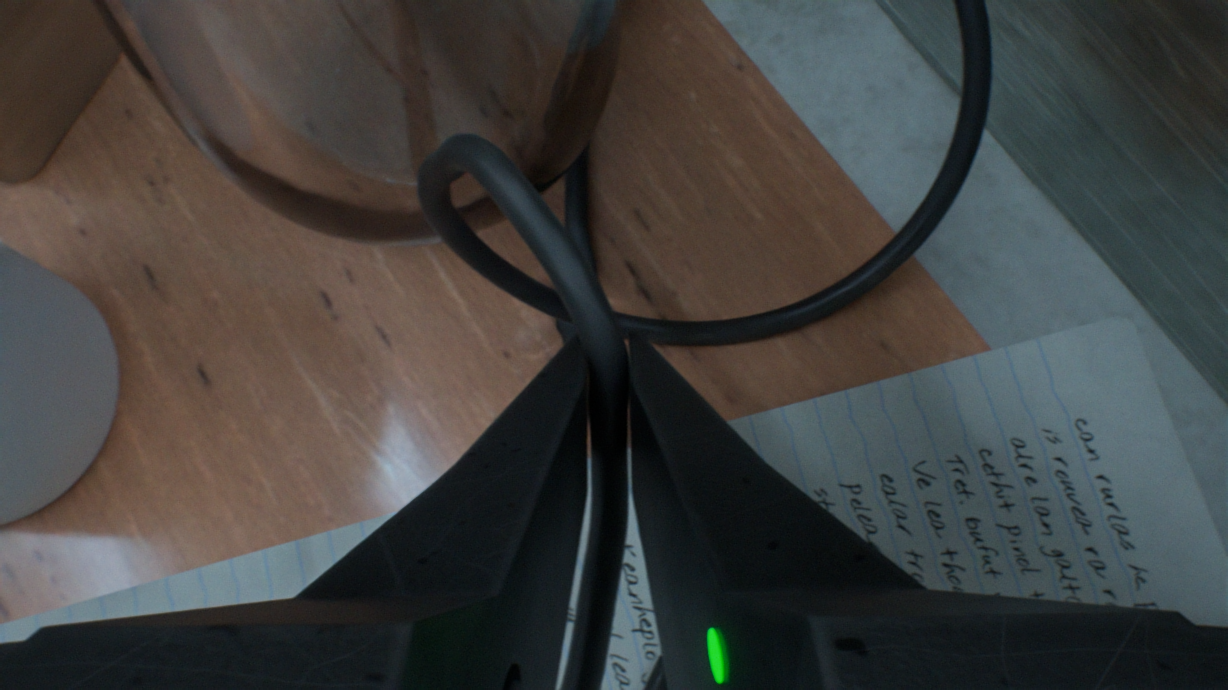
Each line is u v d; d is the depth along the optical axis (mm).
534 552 86
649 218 207
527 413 102
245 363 204
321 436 200
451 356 203
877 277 190
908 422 195
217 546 196
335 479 198
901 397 196
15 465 171
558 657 105
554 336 202
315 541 195
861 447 194
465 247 165
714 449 94
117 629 52
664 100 213
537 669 92
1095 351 197
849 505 192
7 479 172
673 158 210
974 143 176
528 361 202
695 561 82
